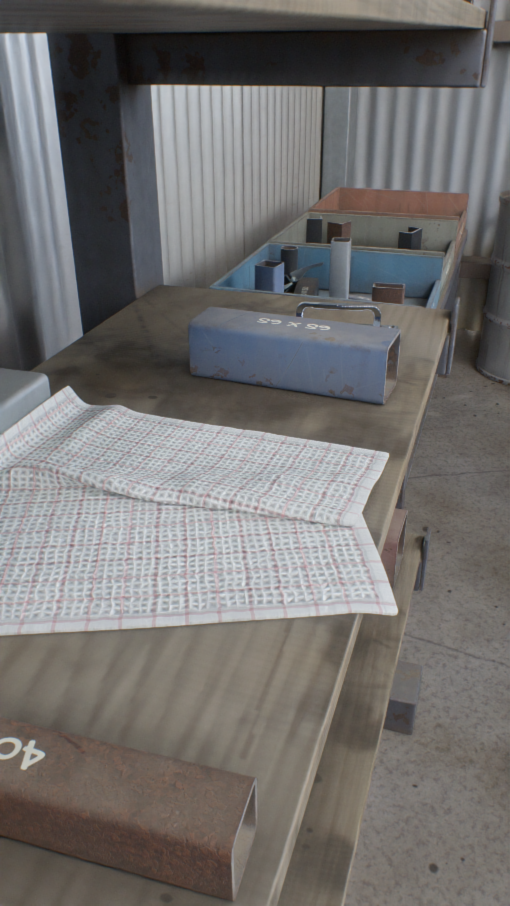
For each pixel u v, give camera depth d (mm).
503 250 2569
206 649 478
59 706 439
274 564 550
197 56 965
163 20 221
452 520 1959
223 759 405
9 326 1189
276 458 688
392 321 1021
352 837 777
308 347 788
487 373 2760
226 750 411
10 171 1141
